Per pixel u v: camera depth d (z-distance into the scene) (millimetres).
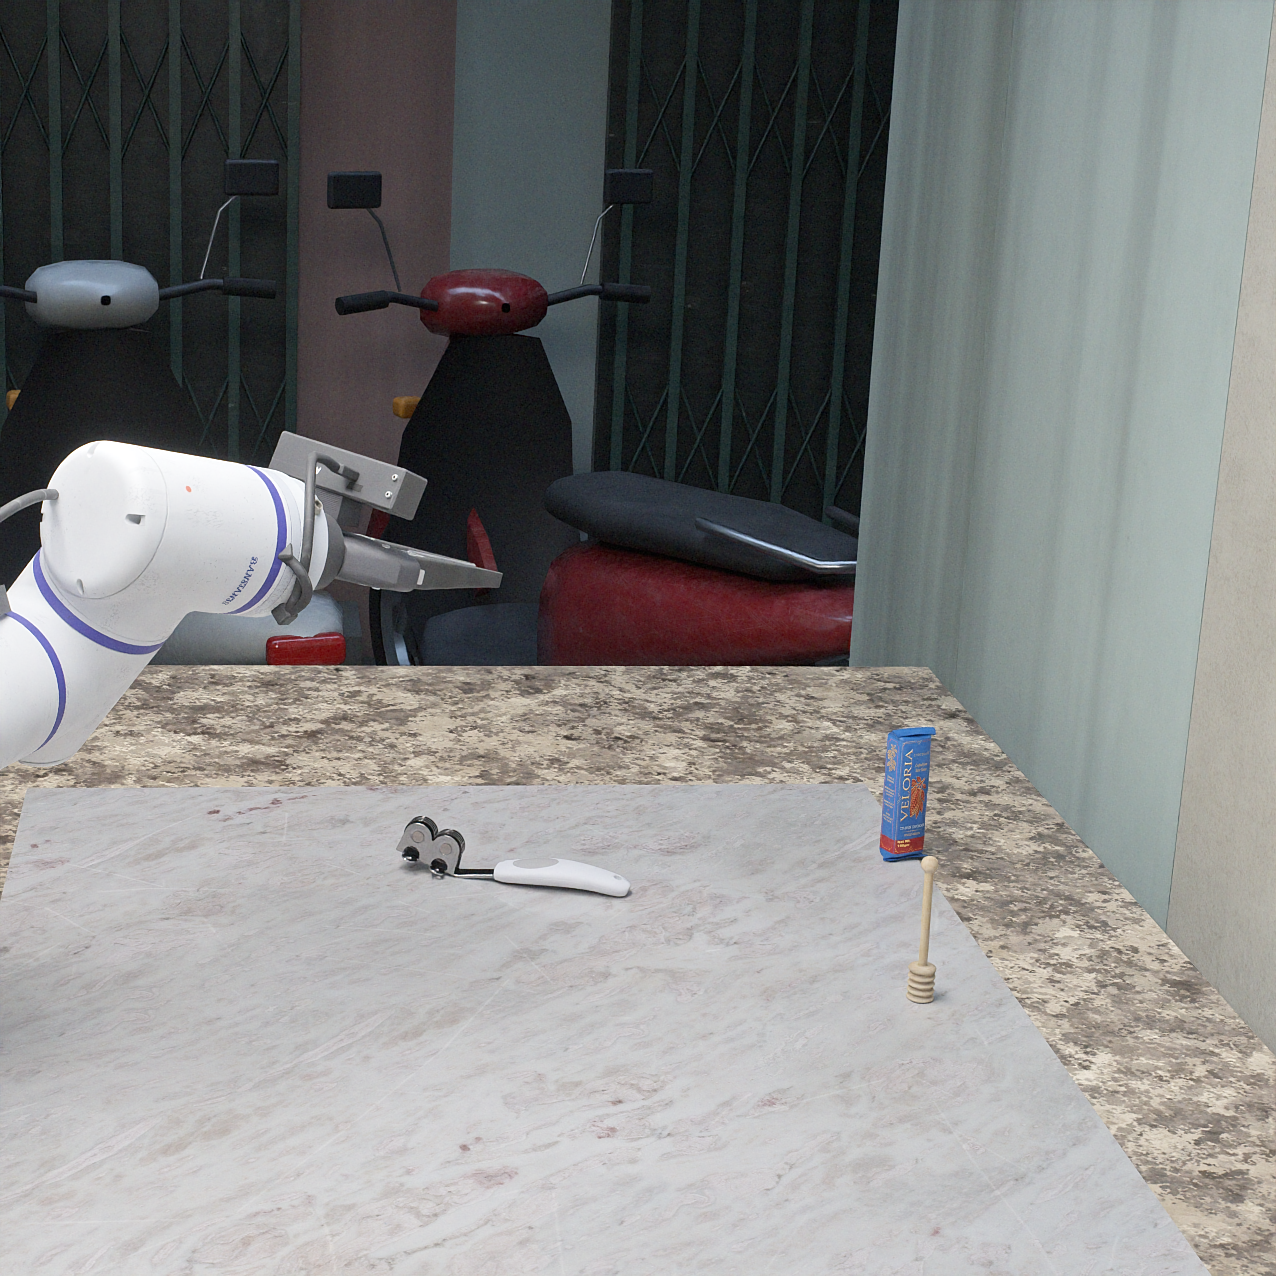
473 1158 1563
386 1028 1737
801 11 5673
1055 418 2484
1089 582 2379
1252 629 1988
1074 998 1844
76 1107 1604
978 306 2754
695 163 5731
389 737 2344
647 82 5694
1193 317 2119
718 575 4160
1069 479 2440
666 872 2044
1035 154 2555
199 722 2360
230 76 5532
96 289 4754
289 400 5754
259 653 3711
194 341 5721
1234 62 2034
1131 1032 1791
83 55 5511
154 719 2362
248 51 5535
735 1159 1578
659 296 5837
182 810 2129
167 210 5630
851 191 5793
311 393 5841
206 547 1576
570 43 5695
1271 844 1948
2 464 4834
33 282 4783
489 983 1817
